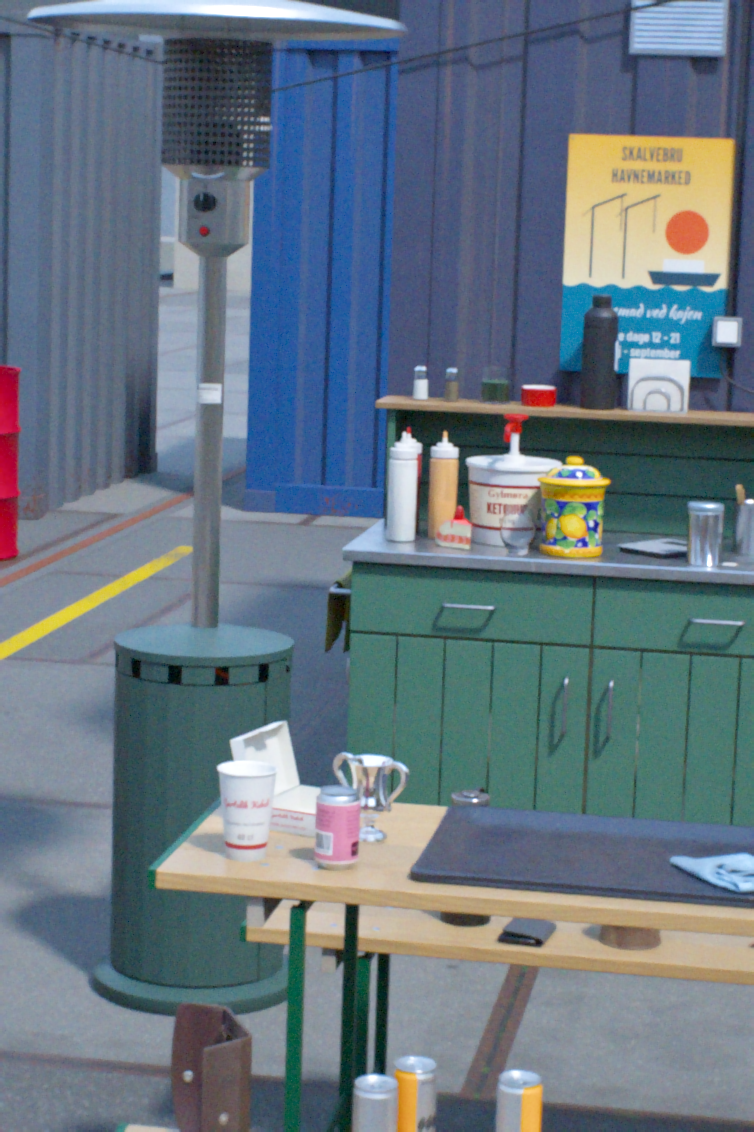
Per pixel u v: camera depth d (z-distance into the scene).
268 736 3.931
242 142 5.080
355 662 5.853
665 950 4.260
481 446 6.332
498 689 5.802
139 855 5.252
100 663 9.031
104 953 5.642
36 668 8.898
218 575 5.304
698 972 4.183
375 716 5.863
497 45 6.180
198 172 5.095
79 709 8.235
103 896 6.092
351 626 5.842
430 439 6.288
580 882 3.578
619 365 6.221
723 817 5.754
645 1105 4.808
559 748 5.797
